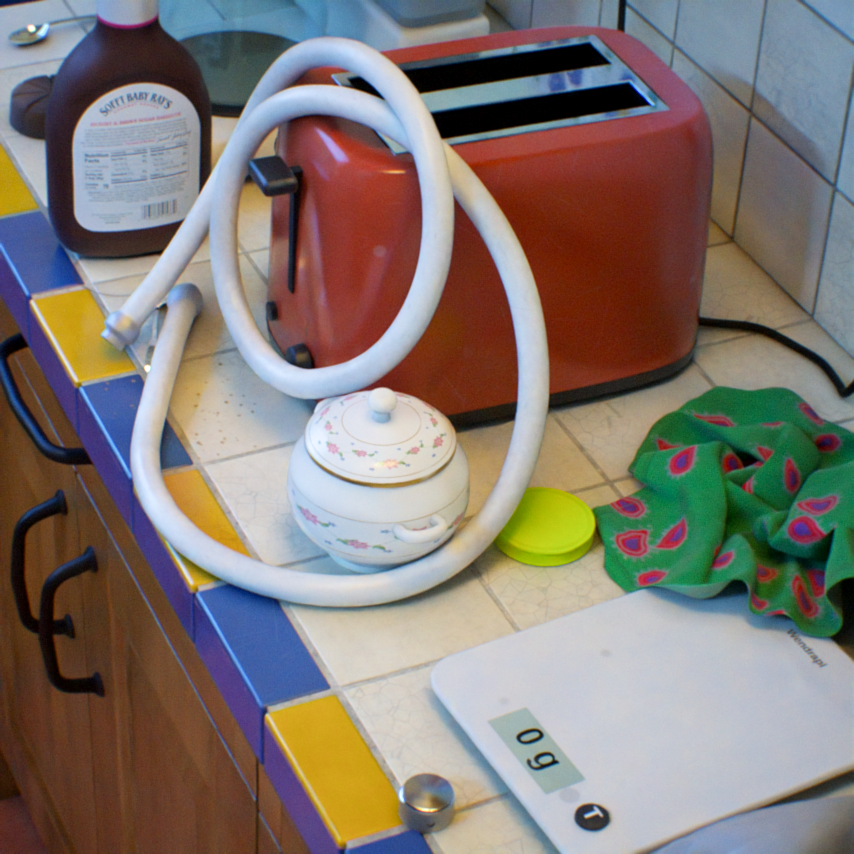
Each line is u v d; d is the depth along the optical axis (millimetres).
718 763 1193
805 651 1266
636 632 1273
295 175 1378
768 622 1285
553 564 1341
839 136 1484
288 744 1214
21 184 1657
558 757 1190
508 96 1401
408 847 1159
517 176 1348
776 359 1526
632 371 1470
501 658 1250
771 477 1383
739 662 1257
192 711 1537
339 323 1383
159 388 1430
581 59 1473
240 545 1343
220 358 1494
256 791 1436
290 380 1384
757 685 1242
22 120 1707
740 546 1314
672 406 1477
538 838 1168
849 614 1321
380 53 1337
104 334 1473
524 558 1341
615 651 1259
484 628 1296
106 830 1893
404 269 1355
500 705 1220
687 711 1223
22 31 1839
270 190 1360
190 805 1607
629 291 1430
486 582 1330
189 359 1493
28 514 1750
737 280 1602
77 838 2021
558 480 1409
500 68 1452
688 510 1359
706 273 1607
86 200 1543
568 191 1367
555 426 1453
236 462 1407
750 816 1082
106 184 1536
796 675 1250
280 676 1256
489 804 1186
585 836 1146
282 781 1229
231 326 1431
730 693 1236
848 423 1472
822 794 1203
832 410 1483
